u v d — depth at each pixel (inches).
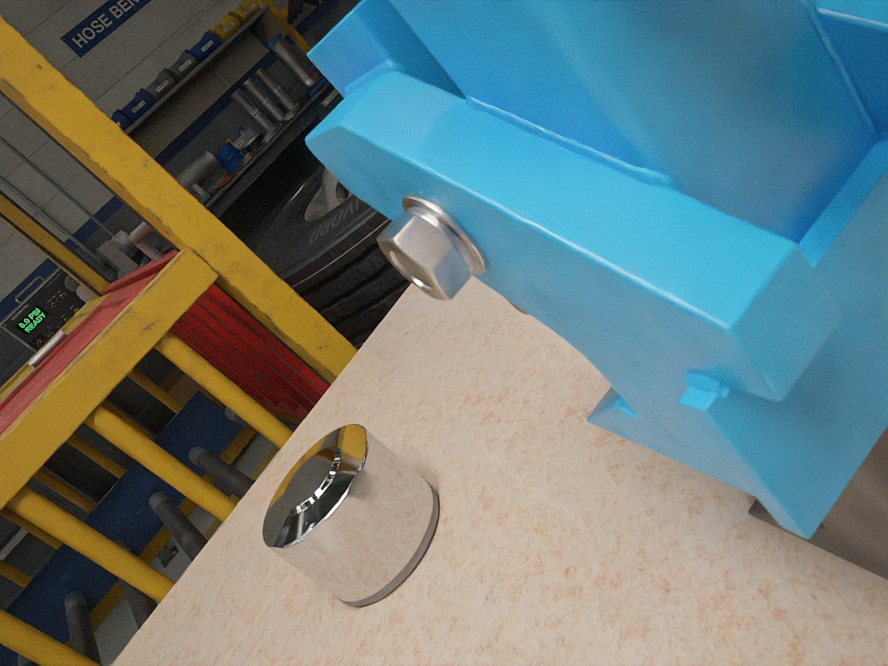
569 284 4.97
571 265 4.67
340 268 50.99
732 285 3.98
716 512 9.78
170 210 31.88
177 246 33.62
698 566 9.38
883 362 5.18
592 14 4.05
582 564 10.76
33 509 29.20
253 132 143.91
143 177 31.29
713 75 4.48
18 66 28.79
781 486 4.89
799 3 4.71
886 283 5.08
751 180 4.74
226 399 33.65
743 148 4.67
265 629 15.64
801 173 4.92
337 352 36.15
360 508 12.84
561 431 13.42
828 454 5.06
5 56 28.56
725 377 4.36
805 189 4.96
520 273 5.53
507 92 4.89
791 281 4.01
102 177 31.59
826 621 7.81
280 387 51.91
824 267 4.78
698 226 4.24
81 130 30.00
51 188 131.39
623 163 4.56
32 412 28.85
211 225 32.85
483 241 5.54
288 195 156.31
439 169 5.14
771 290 3.95
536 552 11.61
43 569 68.48
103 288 72.82
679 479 10.64
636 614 9.51
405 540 13.34
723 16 4.45
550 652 10.02
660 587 9.55
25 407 31.41
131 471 72.87
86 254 134.34
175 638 18.32
